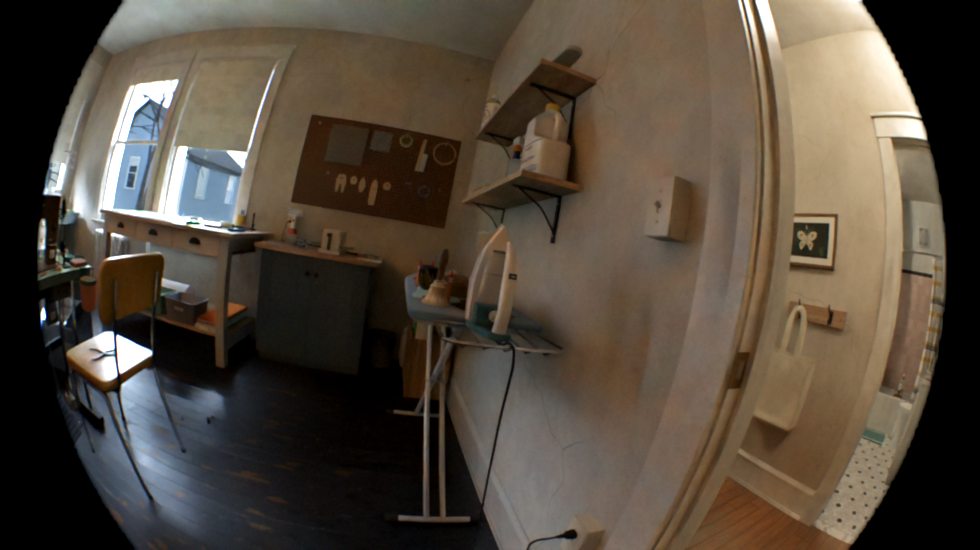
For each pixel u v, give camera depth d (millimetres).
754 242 419
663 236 583
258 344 2058
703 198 543
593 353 812
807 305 1304
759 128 411
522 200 1373
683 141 602
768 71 410
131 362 696
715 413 431
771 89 411
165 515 512
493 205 1688
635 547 469
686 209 574
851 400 893
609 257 818
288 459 1201
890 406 1398
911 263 1684
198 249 1660
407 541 947
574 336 914
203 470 869
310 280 2134
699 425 444
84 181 1630
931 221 1137
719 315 459
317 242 2170
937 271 846
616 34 875
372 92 2593
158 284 831
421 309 873
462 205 2893
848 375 958
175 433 877
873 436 1400
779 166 411
